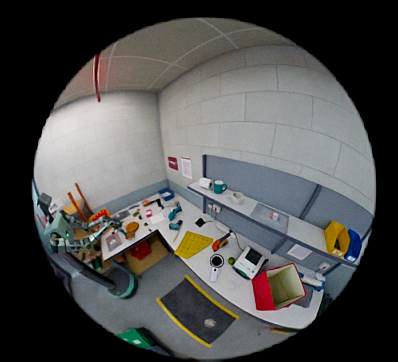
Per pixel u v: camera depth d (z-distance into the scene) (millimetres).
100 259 1008
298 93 283
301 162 452
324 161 341
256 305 393
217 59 440
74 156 593
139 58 305
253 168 686
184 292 1017
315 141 345
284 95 349
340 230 271
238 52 319
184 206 1476
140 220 1176
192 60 488
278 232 459
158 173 1670
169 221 1201
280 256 736
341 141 211
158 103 1180
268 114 475
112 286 659
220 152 847
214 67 501
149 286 1015
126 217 1194
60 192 496
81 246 370
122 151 1099
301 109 324
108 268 953
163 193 1751
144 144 1307
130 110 945
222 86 564
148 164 1473
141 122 1137
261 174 660
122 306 577
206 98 701
